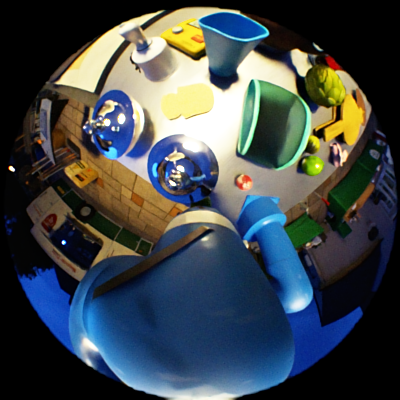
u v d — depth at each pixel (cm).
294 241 148.7
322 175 13.5
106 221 212.9
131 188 140.1
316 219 175.2
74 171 69.3
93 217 180.5
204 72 5.7
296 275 7.3
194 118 11.9
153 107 10.0
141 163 17.8
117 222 236.1
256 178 18.9
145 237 279.5
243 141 12.0
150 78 5.4
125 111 6.1
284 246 12.1
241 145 13.0
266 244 15.4
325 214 155.7
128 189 141.9
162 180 12.6
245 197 22.9
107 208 190.5
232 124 12.1
